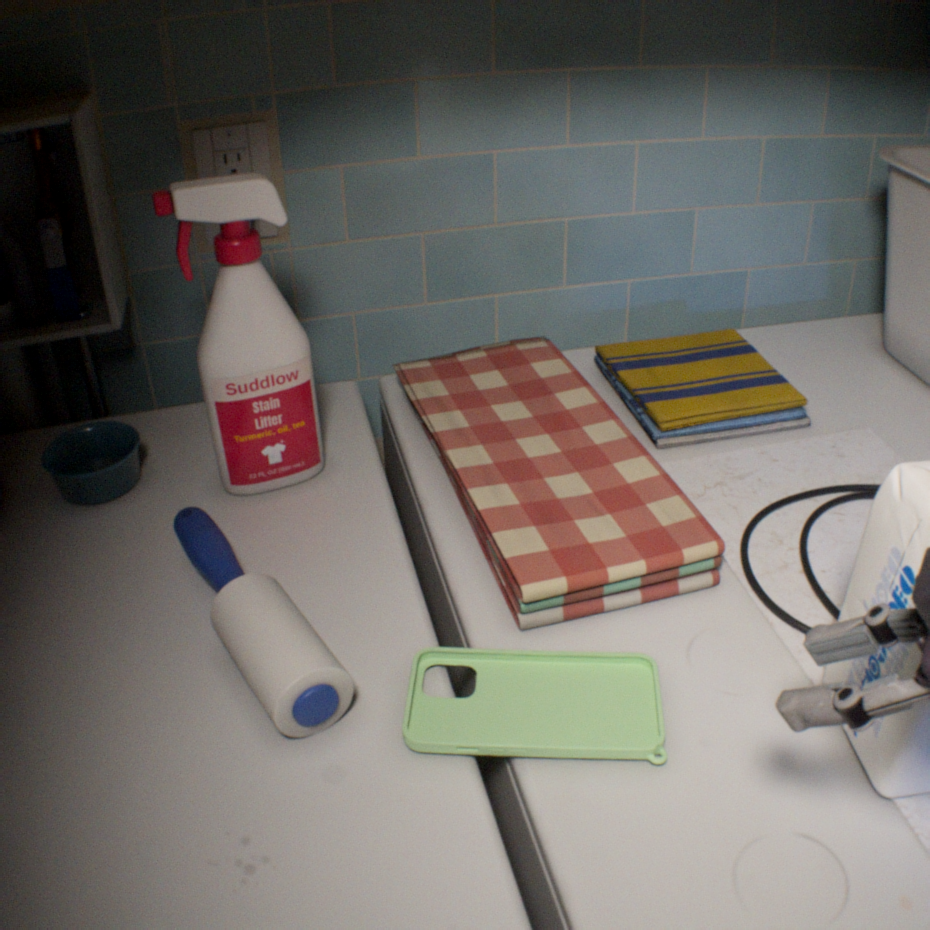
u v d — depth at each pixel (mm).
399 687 557
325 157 840
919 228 801
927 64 928
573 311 998
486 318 977
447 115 847
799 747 505
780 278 1040
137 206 819
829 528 671
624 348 874
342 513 707
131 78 754
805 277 1048
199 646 588
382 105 826
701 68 878
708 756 504
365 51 794
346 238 891
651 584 612
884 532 449
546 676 554
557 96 861
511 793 530
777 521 680
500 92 846
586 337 1020
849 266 1054
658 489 657
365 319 943
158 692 553
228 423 688
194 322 897
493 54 824
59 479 706
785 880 433
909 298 847
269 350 670
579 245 956
